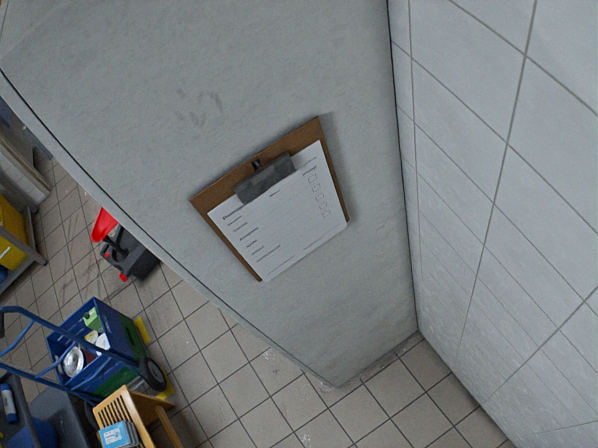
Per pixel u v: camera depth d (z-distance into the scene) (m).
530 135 0.521
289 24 0.518
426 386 2.032
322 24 0.553
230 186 0.653
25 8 0.307
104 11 0.333
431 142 0.769
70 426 1.667
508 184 0.636
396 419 1.966
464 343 1.480
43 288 2.192
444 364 2.077
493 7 0.431
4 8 0.326
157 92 0.457
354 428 1.945
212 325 2.139
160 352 2.066
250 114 0.590
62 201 2.470
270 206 0.754
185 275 0.744
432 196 0.922
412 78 0.682
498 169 0.634
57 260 2.278
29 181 2.284
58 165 2.608
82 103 0.387
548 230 0.616
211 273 0.791
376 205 1.020
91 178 0.467
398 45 0.652
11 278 2.087
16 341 1.158
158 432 1.884
